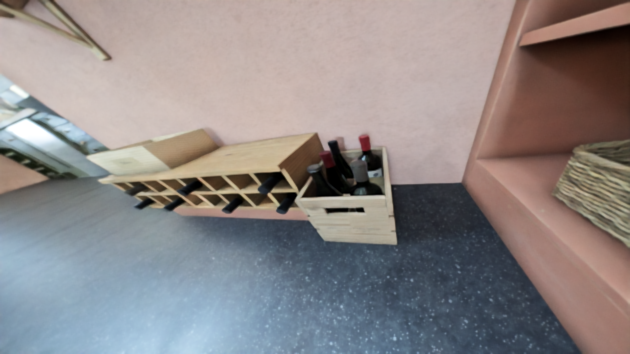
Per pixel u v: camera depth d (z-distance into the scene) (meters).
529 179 0.371
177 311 0.407
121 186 0.655
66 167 2.162
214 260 0.526
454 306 0.309
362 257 0.431
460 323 0.287
